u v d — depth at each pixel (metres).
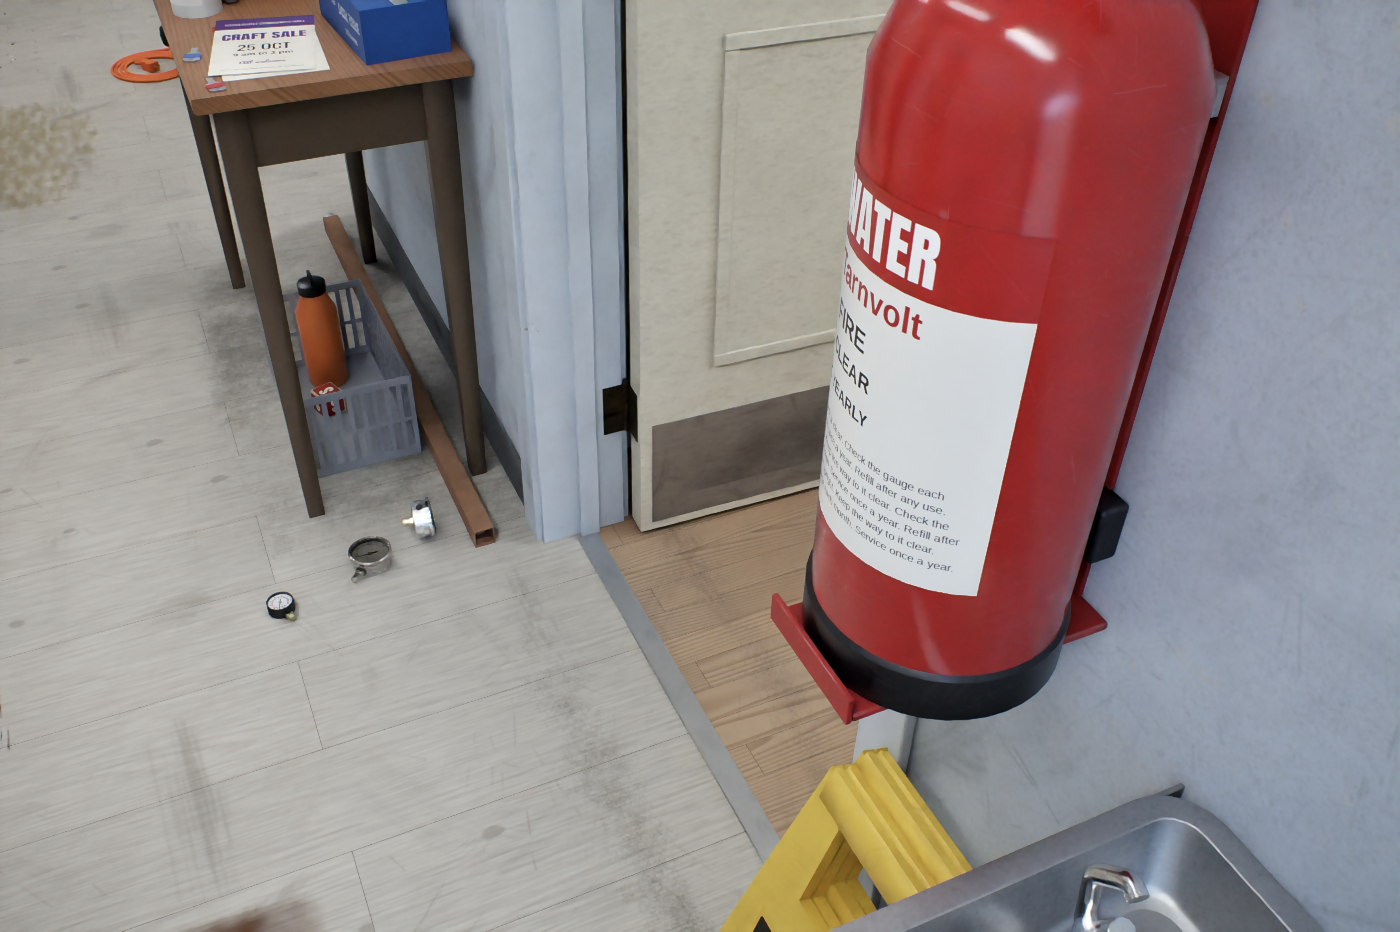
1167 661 0.704
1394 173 0.501
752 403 2.027
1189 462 0.649
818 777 1.732
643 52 1.597
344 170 3.168
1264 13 0.538
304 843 1.632
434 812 1.674
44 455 2.247
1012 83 0.474
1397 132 0.495
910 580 0.630
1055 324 0.527
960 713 0.678
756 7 1.621
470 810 1.678
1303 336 0.562
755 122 1.722
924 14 0.496
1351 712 0.590
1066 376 0.546
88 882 1.580
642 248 1.771
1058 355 0.538
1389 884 0.595
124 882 1.581
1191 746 0.703
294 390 1.971
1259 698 0.644
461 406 2.148
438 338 2.519
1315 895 0.642
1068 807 0.834
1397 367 0.521
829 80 1.729
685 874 1.609
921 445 0.580
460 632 1.931
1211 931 0.680
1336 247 0.534
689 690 1.846
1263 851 0.670
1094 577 0.746
